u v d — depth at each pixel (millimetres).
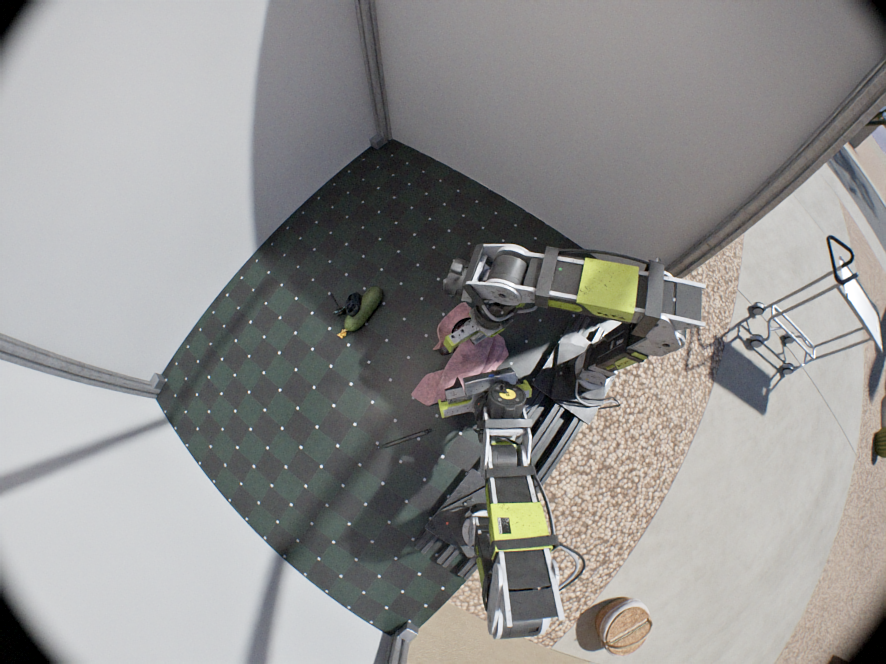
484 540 431
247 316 813
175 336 739
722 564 1143
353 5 538
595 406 728
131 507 334
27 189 172
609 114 516
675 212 588
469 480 667
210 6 284
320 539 630
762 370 1591
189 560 358
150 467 478
